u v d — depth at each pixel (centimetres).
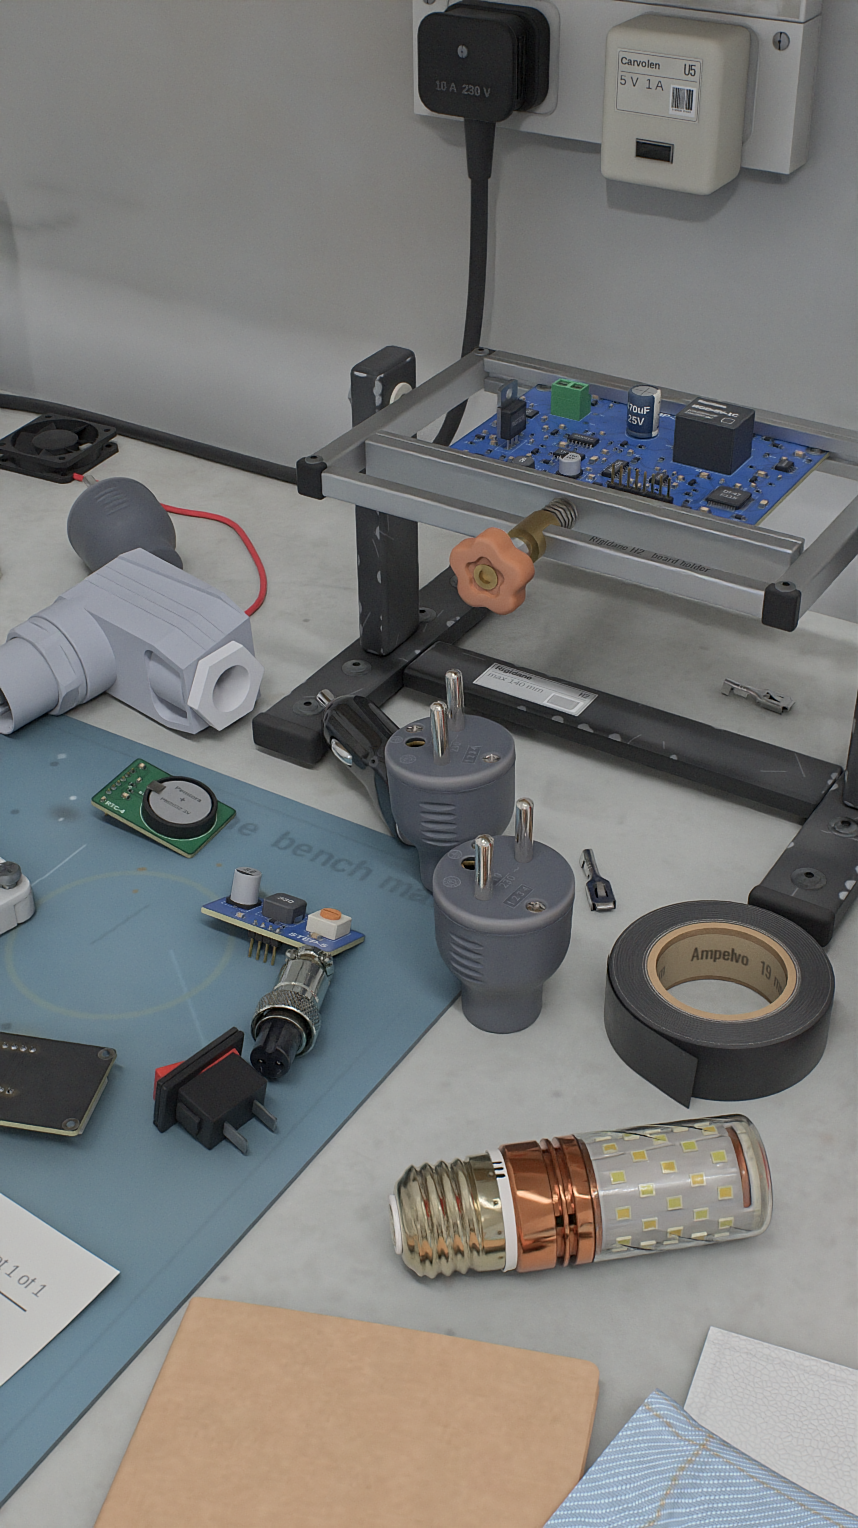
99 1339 40.5
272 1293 41.8
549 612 67.6
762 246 63.7
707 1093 46.6
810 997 47.1
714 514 51.0
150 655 59.9
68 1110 45.1
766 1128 46.0
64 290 82.8
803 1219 43.5
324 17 68.5
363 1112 46.5
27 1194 44.1
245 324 78.1
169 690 59.7
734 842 55.8
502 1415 38.0
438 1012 49.3
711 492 52.2
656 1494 36.3
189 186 76.0
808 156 61.2
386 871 54.5
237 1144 44.9
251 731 61.1
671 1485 36.5
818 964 48.2
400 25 66.9
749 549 48.8
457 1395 38.4
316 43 69.2
